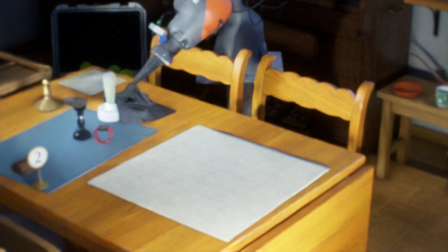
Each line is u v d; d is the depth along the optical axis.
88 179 2.118
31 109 2.529
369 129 3.893
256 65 3.106
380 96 3.580
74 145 2.294
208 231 1.881
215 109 2.536
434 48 3.936
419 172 3.795
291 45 4.018
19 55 5.232
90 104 2.567
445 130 3.914
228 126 2.422
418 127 4.120
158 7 4.449
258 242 1.903
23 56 5.214
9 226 1.676
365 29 3.600
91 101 2.589
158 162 2.197
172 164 2.187
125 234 1.878
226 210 1.970
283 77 2.593
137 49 4.349
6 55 2.899
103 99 2.604
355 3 3.650
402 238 3.276
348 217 2.206
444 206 3.508
